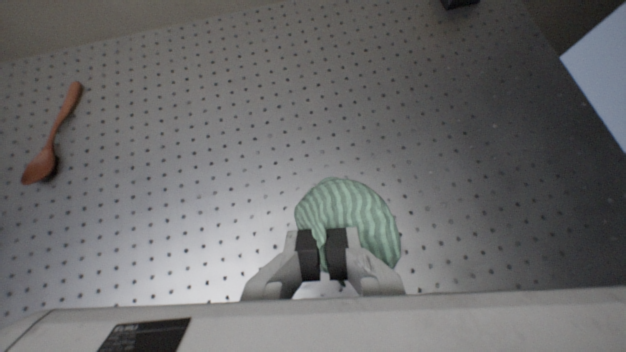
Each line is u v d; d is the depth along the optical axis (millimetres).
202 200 383
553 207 358
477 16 469
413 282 336
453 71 435
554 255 338
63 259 364
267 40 473
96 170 405
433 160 387
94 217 382
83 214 384
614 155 377
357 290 104
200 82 450
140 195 389
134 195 390
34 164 405
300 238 113
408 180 379
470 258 342
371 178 382
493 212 359
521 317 60
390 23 473
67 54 483
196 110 432
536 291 67
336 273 109
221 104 434
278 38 473
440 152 390
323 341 60
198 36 483
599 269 331
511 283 330
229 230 367
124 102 444
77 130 430
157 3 591
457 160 385
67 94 446
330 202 120
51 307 345
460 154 388
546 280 330
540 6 937
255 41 473
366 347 58
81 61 476
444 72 435
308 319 66
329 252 105
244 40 475
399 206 367
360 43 462
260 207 376
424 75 435
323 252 110
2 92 462
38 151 421
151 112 435
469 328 59
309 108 424
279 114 423
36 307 346
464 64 438
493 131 397
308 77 443
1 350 67
